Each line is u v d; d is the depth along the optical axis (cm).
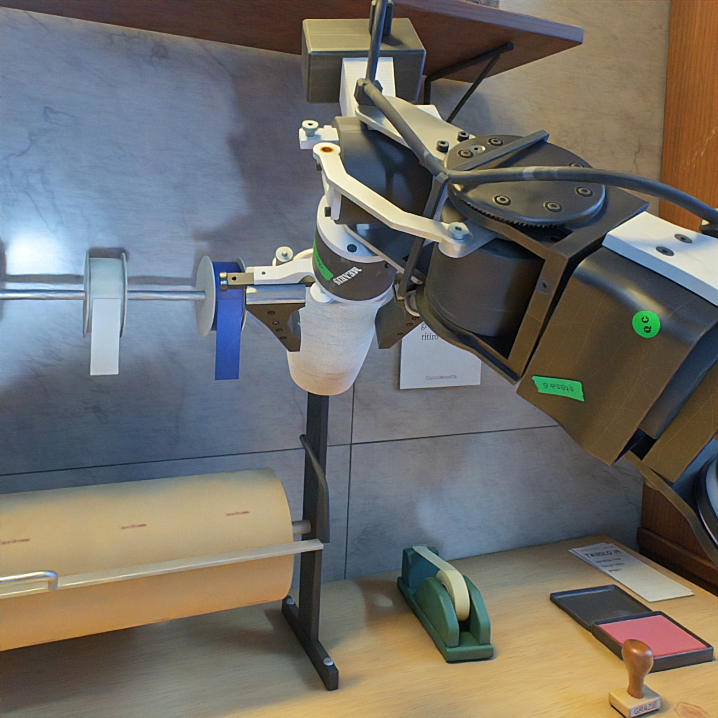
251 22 66.7
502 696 62.6
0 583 47.0
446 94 86.6
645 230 21.7
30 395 68.3
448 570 72.7
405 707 60.5
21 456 68.2
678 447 21.6
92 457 71.0
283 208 78.4
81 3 63.3
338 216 30.6
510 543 93.9
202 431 75.6
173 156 73.1
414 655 68.2
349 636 71.0
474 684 64.1
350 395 82.9
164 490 60.9
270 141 77.4
